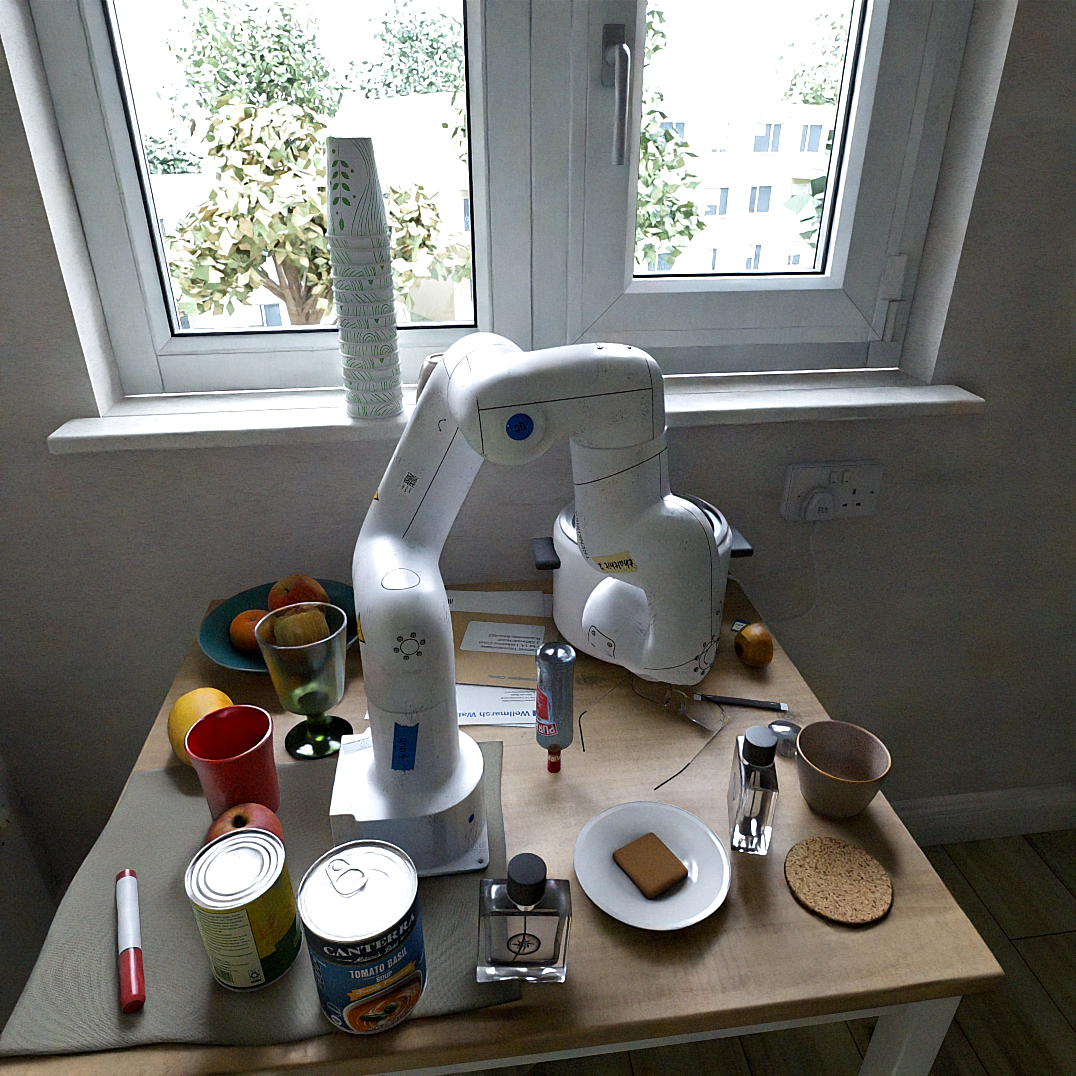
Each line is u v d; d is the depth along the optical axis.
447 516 0.731
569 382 0.565
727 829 0.766
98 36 0.922
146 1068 0.565
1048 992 1.359
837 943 0.655
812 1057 1.266
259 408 1.064
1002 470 1.254
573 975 0.631
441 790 0.703
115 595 1.161
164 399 1.102
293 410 1.056
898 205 1.109
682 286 1.130
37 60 0.913
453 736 0.699
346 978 0.554
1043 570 1.361
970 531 1.302
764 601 1.316
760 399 1.098
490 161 1.035
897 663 1.419
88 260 1.025
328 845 0.746
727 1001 0.611
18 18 0.873
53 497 1.080
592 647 0.975
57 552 1.118
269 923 0.597
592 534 0.643
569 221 1.066
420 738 0.669
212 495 1.108
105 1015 0.597
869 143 1.065
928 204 1.132
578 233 1.073
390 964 0.560
